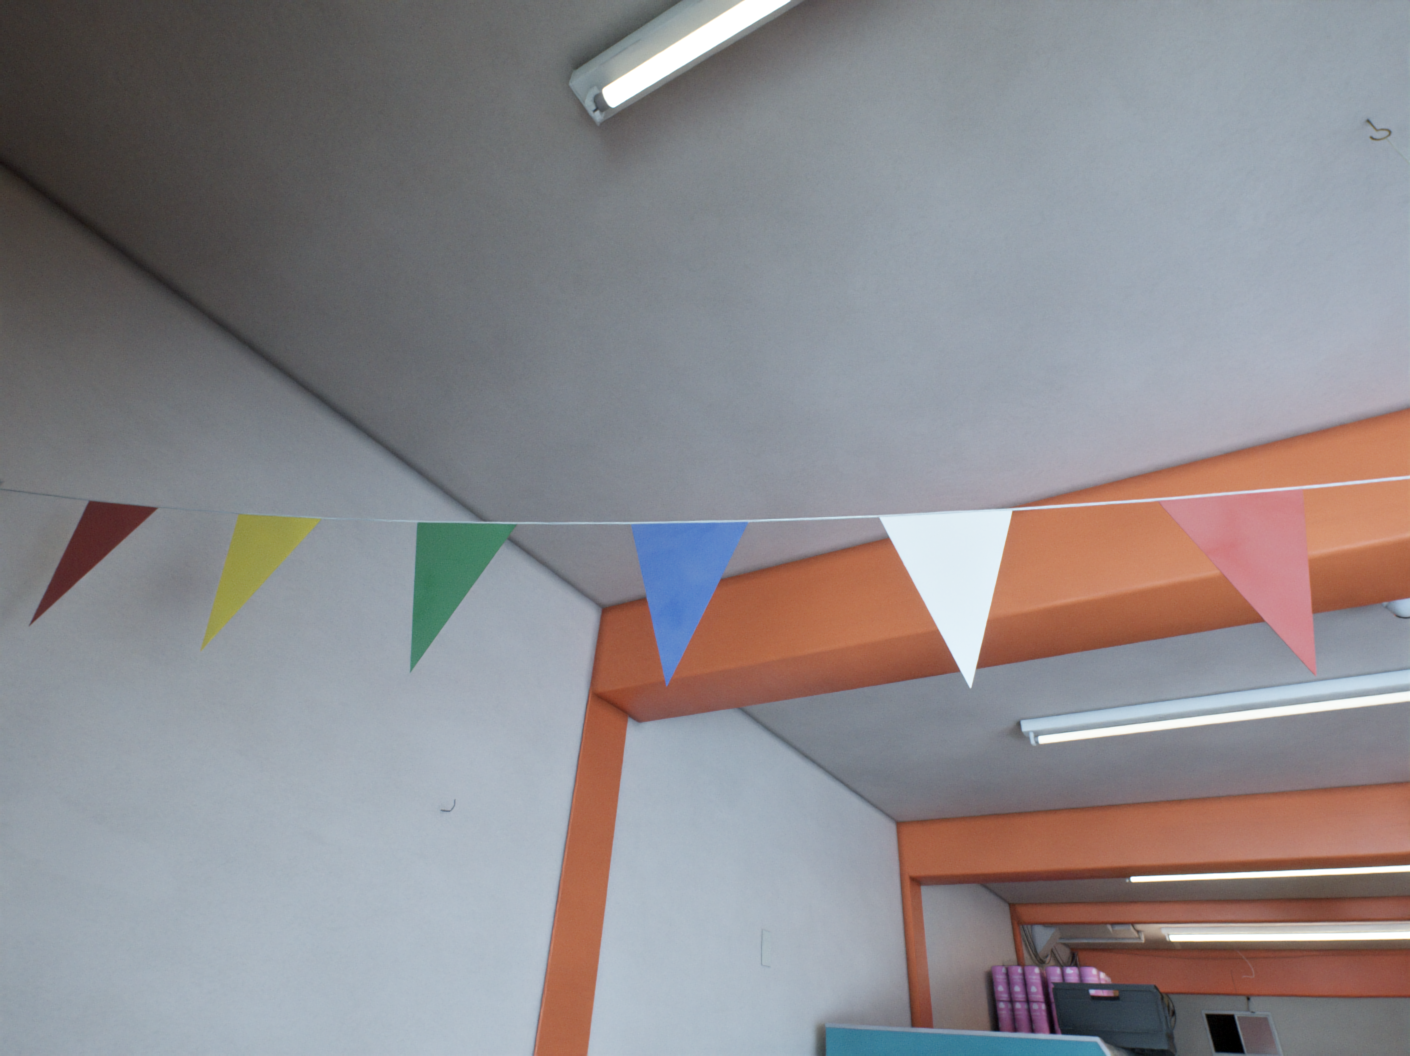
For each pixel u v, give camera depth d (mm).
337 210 1354
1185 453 1715
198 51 1142
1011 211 1268
